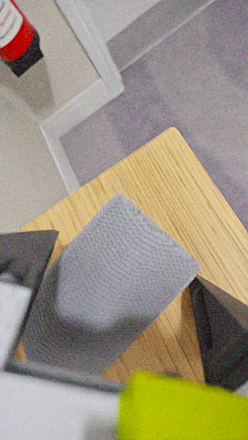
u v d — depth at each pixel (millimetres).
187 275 117
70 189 1028
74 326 113
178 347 146
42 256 91
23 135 918
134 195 174
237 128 949
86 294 112
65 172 1075
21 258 86
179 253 113
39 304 124
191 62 1067
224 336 102
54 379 65
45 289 125
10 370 63
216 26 1058
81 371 121
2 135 772
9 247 89
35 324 121
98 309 111
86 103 1135
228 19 1044
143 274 110
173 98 1066
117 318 115
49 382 64
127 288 111
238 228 147
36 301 125
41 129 1136
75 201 190
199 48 1066
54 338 114
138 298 114
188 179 162
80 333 113
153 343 152
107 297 111
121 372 155
